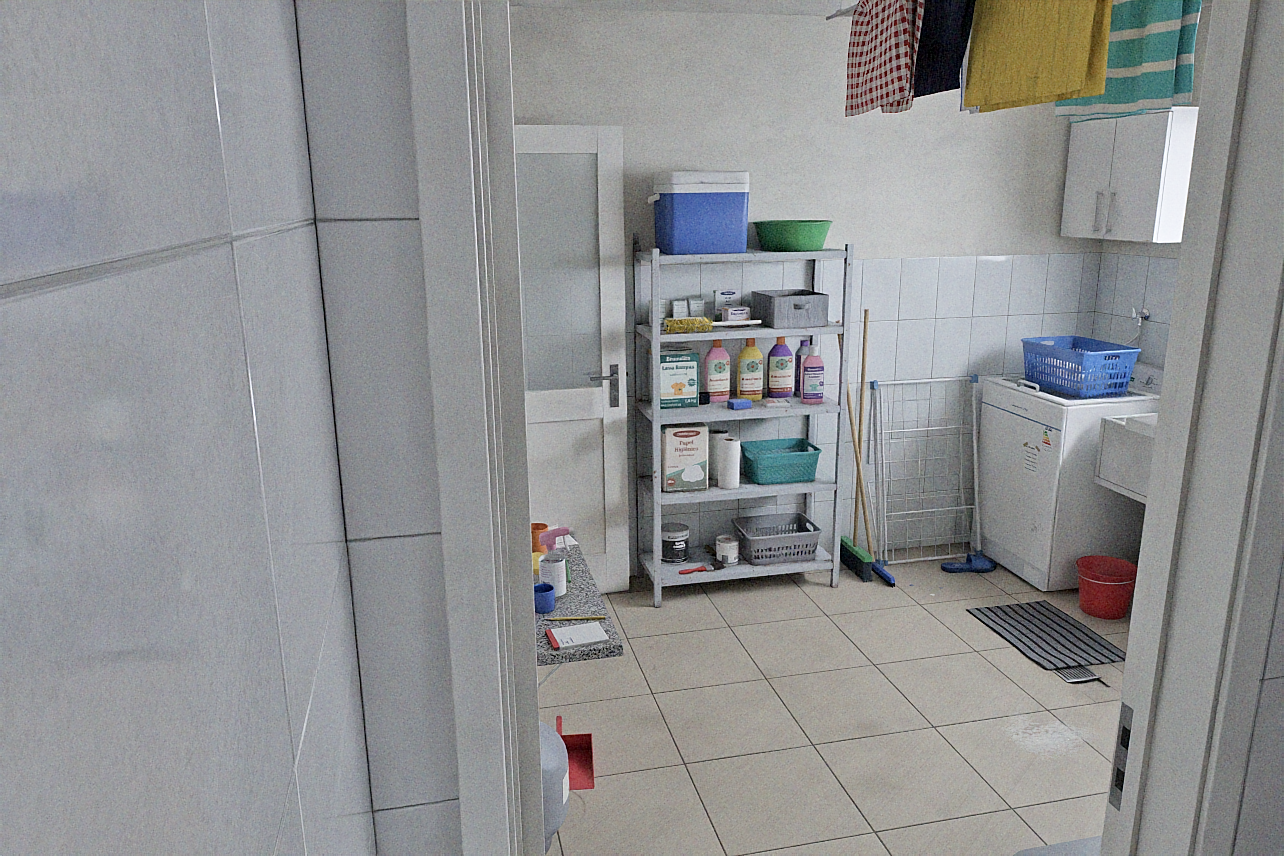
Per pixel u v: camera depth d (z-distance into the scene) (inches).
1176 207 156.15
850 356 177.73
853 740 124.40
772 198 166.86
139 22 12.89
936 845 104.28
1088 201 171.44
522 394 42.35
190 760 13.01
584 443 162.65
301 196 28.69
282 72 26.45
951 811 109.96
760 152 164.35
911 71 96.05
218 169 17.24
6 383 8.22
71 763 9.04
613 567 169.48
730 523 180.63
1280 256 41.41
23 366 8.58
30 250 8.86
